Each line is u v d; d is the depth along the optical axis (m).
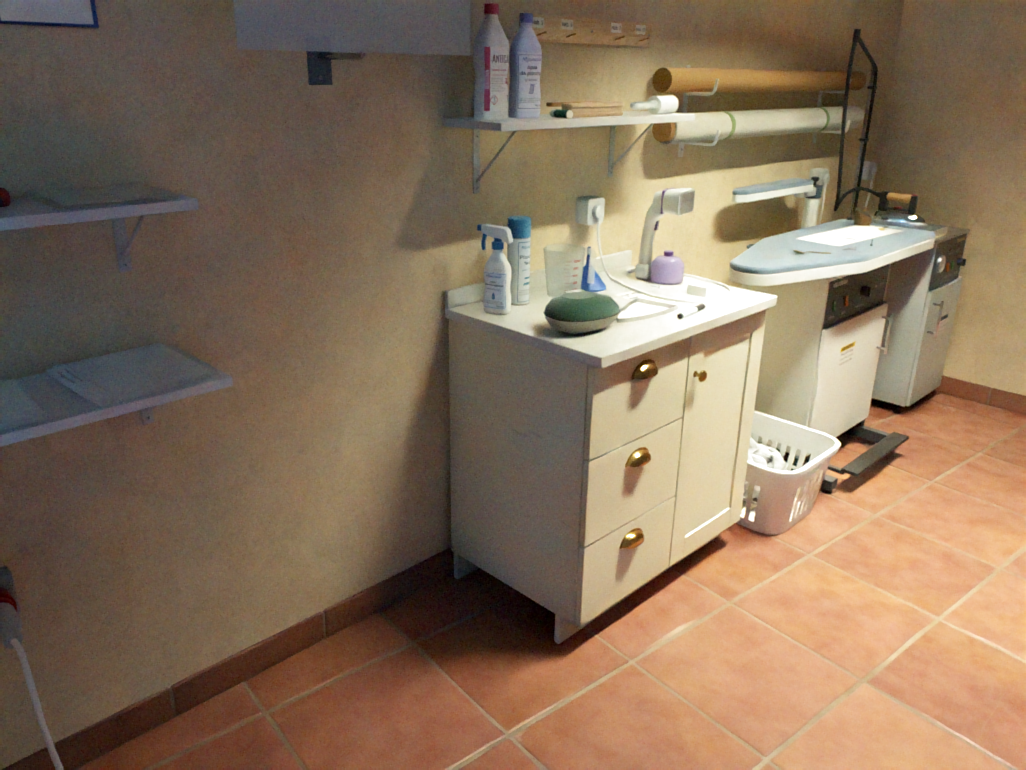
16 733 1.727
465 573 2.560
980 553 2.729
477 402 2.269
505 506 2.289
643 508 2.261
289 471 2.048
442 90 2.080
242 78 1.710
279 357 1.944
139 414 1.738
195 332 1.780
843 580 2.571
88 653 1.795
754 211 3.338
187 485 1.860
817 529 2.855
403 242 2.116
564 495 2.107
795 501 3.030
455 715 2.010
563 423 2.048
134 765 1.851
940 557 2.702
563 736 1.952
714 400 2.406
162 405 1.769
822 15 3.320
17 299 1.518
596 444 2.021
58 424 1.375
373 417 2.195
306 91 1.819
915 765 1.888
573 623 2.199
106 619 1.805
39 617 1.699
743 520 2.851
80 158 1.532
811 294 2.974
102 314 1.632
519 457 2.197
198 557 1.928
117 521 1.765
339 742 1.924
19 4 1.394
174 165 1.657
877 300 3.293
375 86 1.939
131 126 1.581
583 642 2.273
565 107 2.201
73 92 1.496
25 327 1.540
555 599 2.229
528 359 2.083
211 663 2.030
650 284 2.553
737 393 2.497
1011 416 3.830
